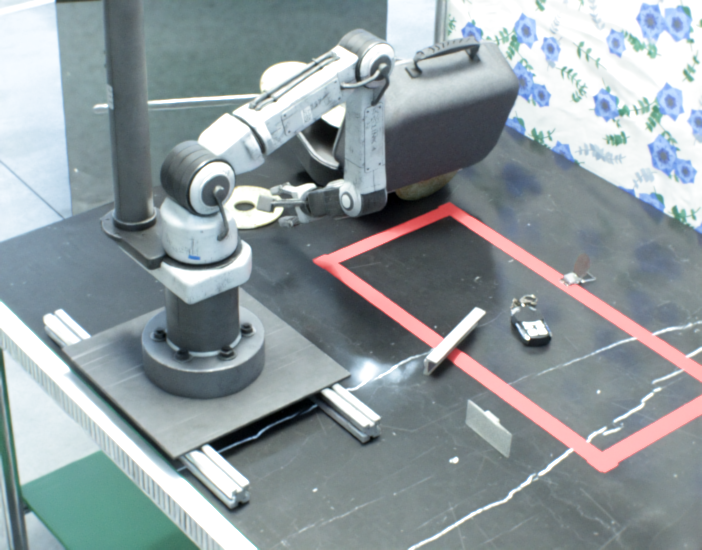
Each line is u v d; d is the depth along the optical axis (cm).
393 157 239.5
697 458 201.6
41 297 229.6
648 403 211.4
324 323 225.8
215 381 202.6
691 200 249.9
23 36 481.0
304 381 207.6
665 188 253.8
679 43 240.6
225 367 202.3
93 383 212.1
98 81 311.9
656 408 210.5
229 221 195.9
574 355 220.6
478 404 210.4
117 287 232.4
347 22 315.1
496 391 212.9
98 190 325.6
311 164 254.9
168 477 196.3
